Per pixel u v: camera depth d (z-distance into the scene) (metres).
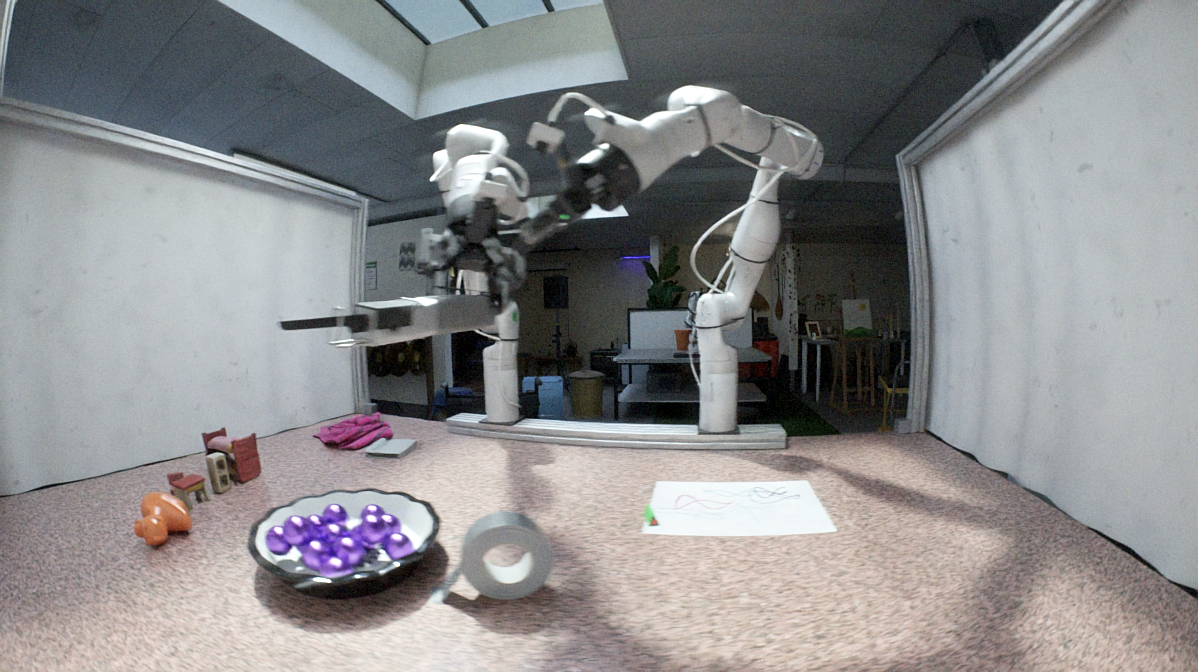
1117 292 0.265
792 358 5.972
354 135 2.442
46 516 0.187
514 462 0.892
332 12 1.504
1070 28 0.216
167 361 0.631
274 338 0.978
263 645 0.234
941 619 0.257
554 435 1.048
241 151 2.241
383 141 2.623
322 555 0.381
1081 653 0.102
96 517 0.277
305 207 1.079
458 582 0.428
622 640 0.335
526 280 8.375
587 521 0.613
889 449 0.793
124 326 0.515
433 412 3.352
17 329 0.230
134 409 0.525
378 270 4.160
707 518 0.601
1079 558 0.218
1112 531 0.207
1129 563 0.143
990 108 0.502
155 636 0.163
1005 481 0.490
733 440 0.942
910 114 2.060
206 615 0.236
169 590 0.240
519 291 8.408
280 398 0.988
